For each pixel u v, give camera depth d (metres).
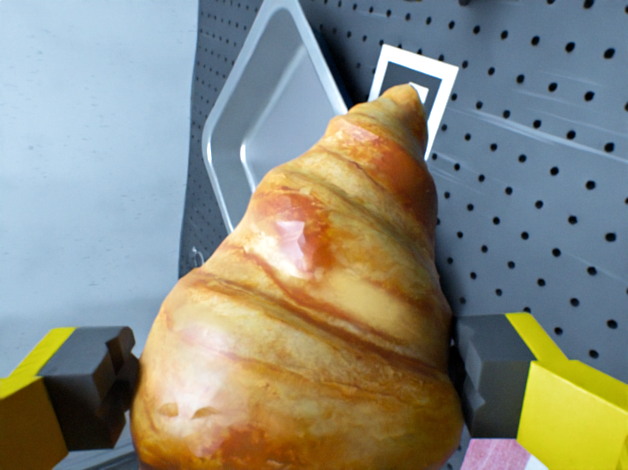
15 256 0.775
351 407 0.073
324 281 0.083
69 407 0.081
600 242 0.296
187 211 0.885
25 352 0.868
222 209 0.638
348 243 0.084
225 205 0.634
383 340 0.081
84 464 1.031
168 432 0.074
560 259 0.318
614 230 0.289
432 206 0.099
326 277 0.083
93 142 0.750
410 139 0.100
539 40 0.323
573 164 0.304
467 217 0.374
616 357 0.296
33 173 0.721
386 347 0.080
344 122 0.101
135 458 1.099
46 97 0.690
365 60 0.449
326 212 0.085
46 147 0.715
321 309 0.081
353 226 0.085
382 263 0.084
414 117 0.105
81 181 0.767
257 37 0.512
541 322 0.334
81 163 0.753
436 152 0.392
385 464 0.073
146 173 0.821
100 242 0.846
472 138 0.363
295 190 0.090
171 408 0.075
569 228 0.310
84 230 0.816
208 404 0.073
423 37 0.390
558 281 0.320
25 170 0.713
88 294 0.877
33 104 0.684
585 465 0.073
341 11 0.470
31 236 0.771
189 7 0.738
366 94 0.453
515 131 0.334
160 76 0.766
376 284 0.083
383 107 0.103
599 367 0.305
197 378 0.075
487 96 0.348
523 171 0.332
